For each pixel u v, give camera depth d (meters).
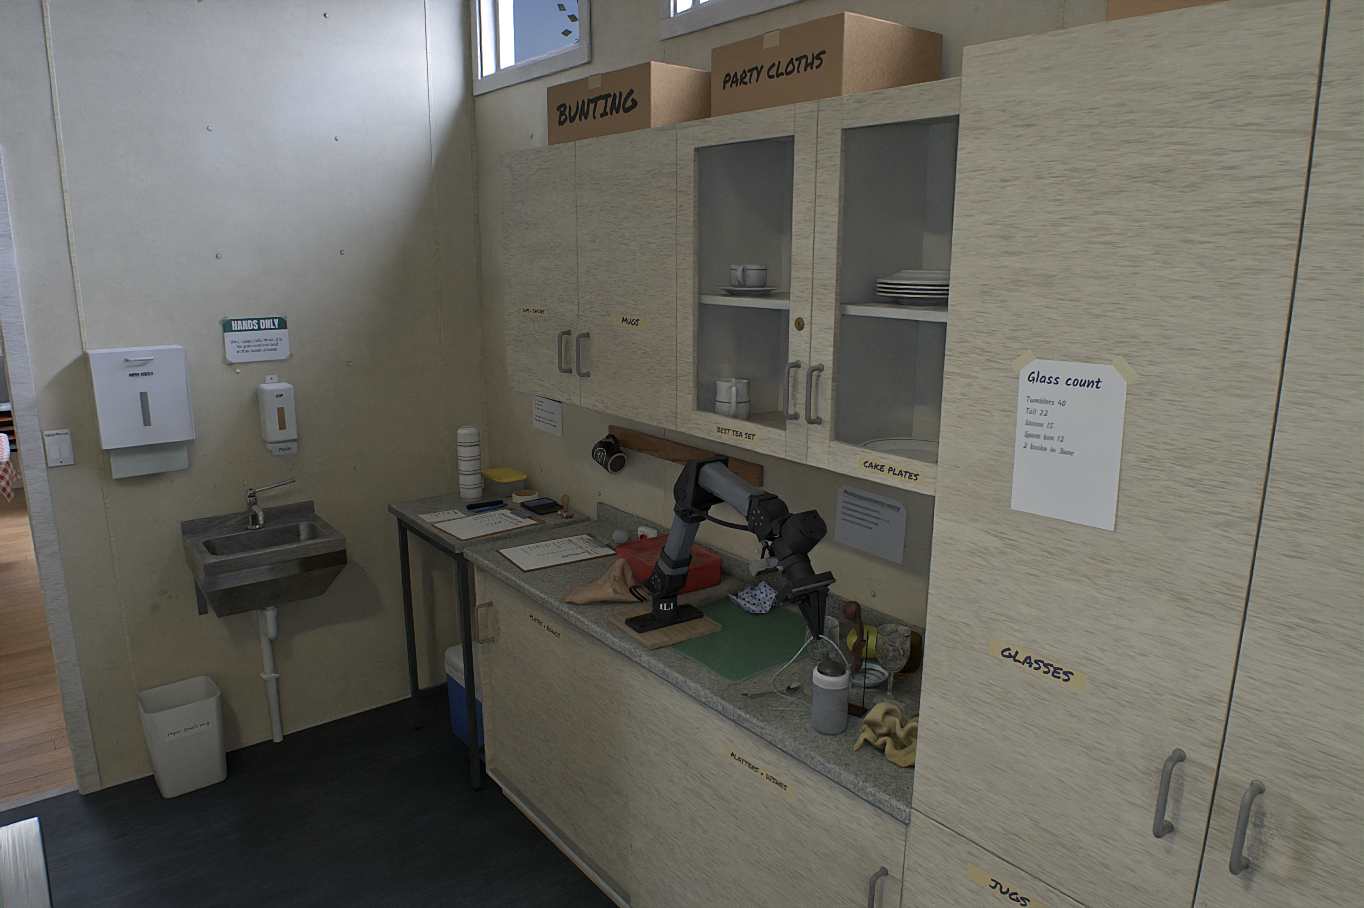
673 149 1.985
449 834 2.801
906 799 1.499
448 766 3.177
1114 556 1.132
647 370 2.177
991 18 1.706
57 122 2.594
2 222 2.545
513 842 2.767
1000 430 1.238
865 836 1.613
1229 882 1.066
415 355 3.439
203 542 2.959
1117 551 1.128
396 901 2.500
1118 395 1.099
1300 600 0.967
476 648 3.353
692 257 1.986
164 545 2.997
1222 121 0.962
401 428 3.456
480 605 2.771
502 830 2.825
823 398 1.737
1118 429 1.105
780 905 1.835
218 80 2.846
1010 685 1.281
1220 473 1.017
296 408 3.195
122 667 2.978
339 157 3.129
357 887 2.553
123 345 2.816
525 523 3.001
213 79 2.837
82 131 2.641
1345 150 0.876
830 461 1.745
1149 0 1.079
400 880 2.586
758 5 2.159
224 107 2.872
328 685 3.453
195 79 2.805
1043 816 1.265
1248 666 1.020
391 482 3.470
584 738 2.446
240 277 3.000
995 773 1.321
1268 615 0.995
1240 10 0.930
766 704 1.819
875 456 1.654
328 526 3.128
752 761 1.842
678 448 2.651
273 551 2.883
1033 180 1.147
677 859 2.120
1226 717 1.050
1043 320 1.165
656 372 2.150
